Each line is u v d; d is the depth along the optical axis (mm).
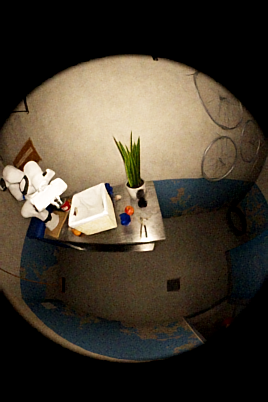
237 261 556
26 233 787
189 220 1396
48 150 476
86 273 1169
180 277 943
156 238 537
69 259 1331
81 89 160
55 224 700
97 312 751
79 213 591
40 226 775
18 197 347
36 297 425
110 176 798
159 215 621
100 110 334
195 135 438
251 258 301
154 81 151
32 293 405
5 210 424
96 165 691
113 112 358
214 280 725
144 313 713
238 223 1047
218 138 343
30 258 727
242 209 1041
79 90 162
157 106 316
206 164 632
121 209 705
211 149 493
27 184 248
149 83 171
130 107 334
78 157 605
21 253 585
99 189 614
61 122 328
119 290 981
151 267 1120
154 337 253
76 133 437
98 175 779
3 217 377
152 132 479
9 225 478
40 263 893
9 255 341
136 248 1133
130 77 135
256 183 525
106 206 481
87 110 315
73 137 457
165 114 357
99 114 357
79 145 522
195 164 656
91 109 315
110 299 901
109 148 578
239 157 419
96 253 1357
